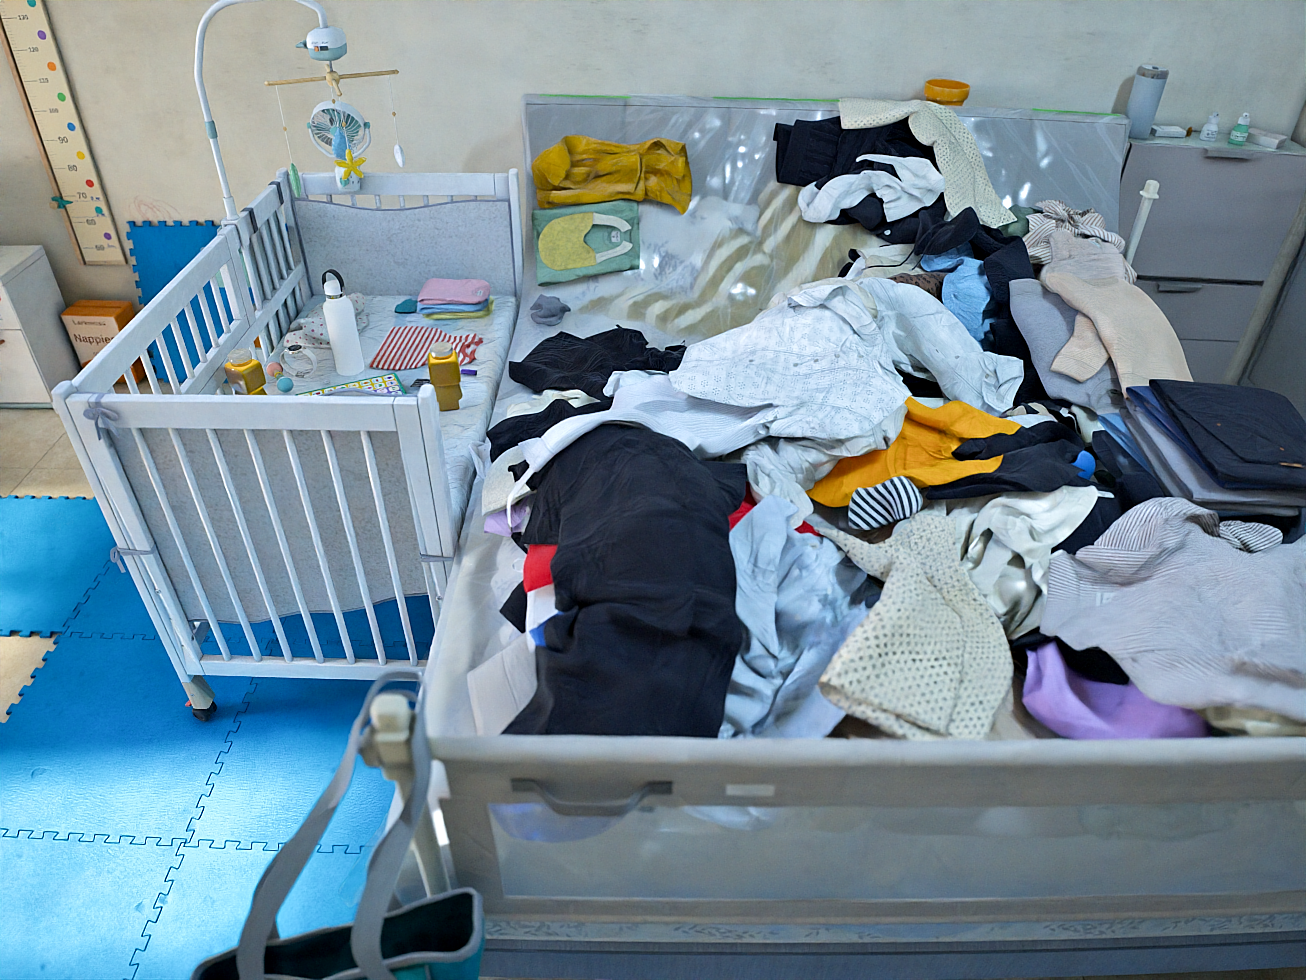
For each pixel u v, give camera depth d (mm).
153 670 2257
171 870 1827
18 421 3179
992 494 1592
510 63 2842
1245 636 1170
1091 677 1423
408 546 1804
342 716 2161
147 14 2733
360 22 2761
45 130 2938
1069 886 1267
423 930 1189
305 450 1656
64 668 2252
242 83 2872
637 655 1268
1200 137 2859
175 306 1941
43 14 2709
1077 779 1092
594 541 1367
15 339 3066
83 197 3087
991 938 1466
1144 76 2714
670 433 1606
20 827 1888
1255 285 3088
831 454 1661
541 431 1865
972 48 2801
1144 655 1159
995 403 1953
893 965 1519
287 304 2600
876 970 1531
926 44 2797
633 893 1267
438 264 2689
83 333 3259
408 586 1873
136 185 3080
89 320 3222
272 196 2440
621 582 1318
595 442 1530
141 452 1634
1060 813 1220
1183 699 1103
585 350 2333
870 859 1217
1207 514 1390
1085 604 1358
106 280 3305
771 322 1895
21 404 3235
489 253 2668
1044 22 2748
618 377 1892
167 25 2755
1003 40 2784
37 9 2699
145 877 1812
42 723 2112
